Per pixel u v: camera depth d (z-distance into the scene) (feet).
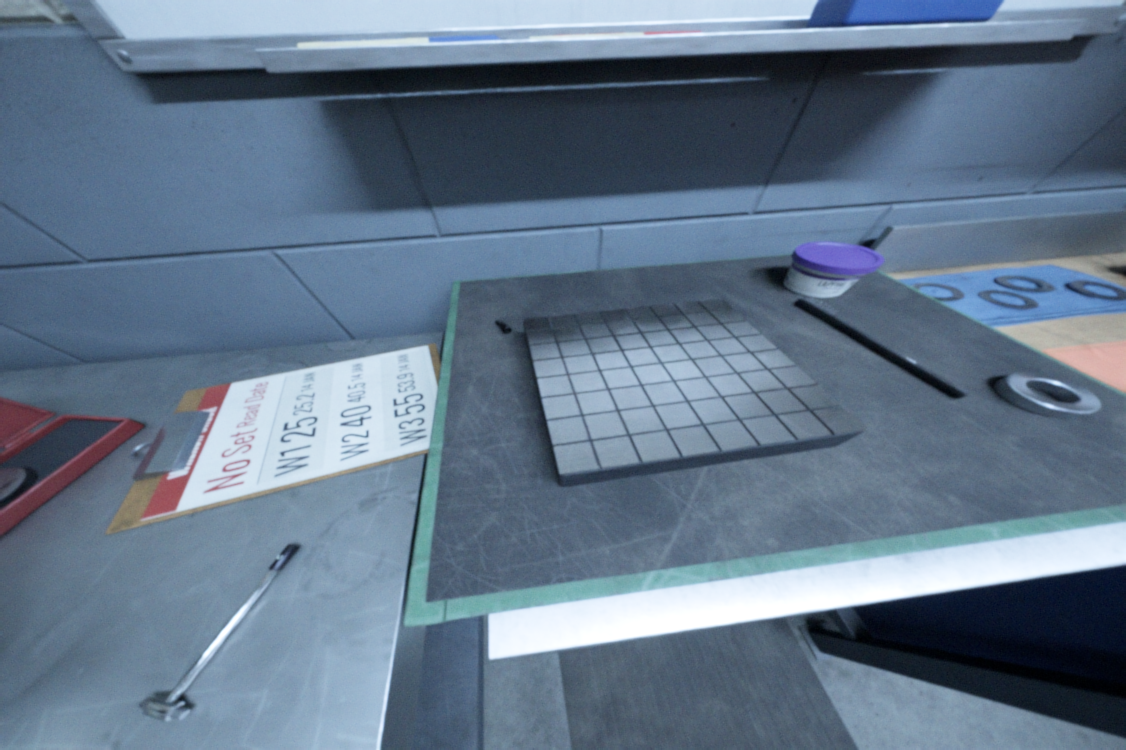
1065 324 1.356
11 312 1.402
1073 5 0.942
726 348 0.886
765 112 1.107
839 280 1.158
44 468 1.093
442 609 0.567
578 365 0.854
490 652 0.584
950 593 1.854
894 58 1.024
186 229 1.202
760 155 1.223
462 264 1.467
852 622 2.350
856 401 0.867
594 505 0.683
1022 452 0.742
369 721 0.665
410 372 1.421
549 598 0.575
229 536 0.945
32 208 1.089
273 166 1.070
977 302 1.466
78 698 0.704
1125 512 0.651
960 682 1.662
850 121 1.161
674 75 0.995
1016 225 1.548
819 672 2.566
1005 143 1.296
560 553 0.617
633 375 0.820
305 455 1.124
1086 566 0.653
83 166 1.011
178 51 0.808
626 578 0.594
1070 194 1.540
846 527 0.636
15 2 0.745
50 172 1.013
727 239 1.524
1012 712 2.379
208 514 0.996
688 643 2.696
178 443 1.147
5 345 1.544
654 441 0.674
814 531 0.632
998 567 0.656
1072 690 1.277
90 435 1.191
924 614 2.016
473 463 0.766
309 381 1.399
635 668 2.597
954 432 0.787
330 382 1.390
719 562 0.609
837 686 2.506
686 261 1.604
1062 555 0.668
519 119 1.042
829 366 0.969
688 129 1.122
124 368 1.526
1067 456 0.731
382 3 0.788
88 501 1.039
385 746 0.662
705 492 0.696
